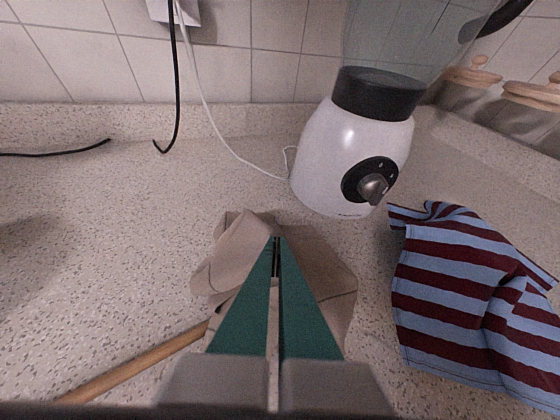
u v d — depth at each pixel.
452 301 0.201
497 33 0.454
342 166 0.224
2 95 0.287
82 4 0.251
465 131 0.531
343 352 0.164
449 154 0.522
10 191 0.261
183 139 0.410
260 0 0.305
